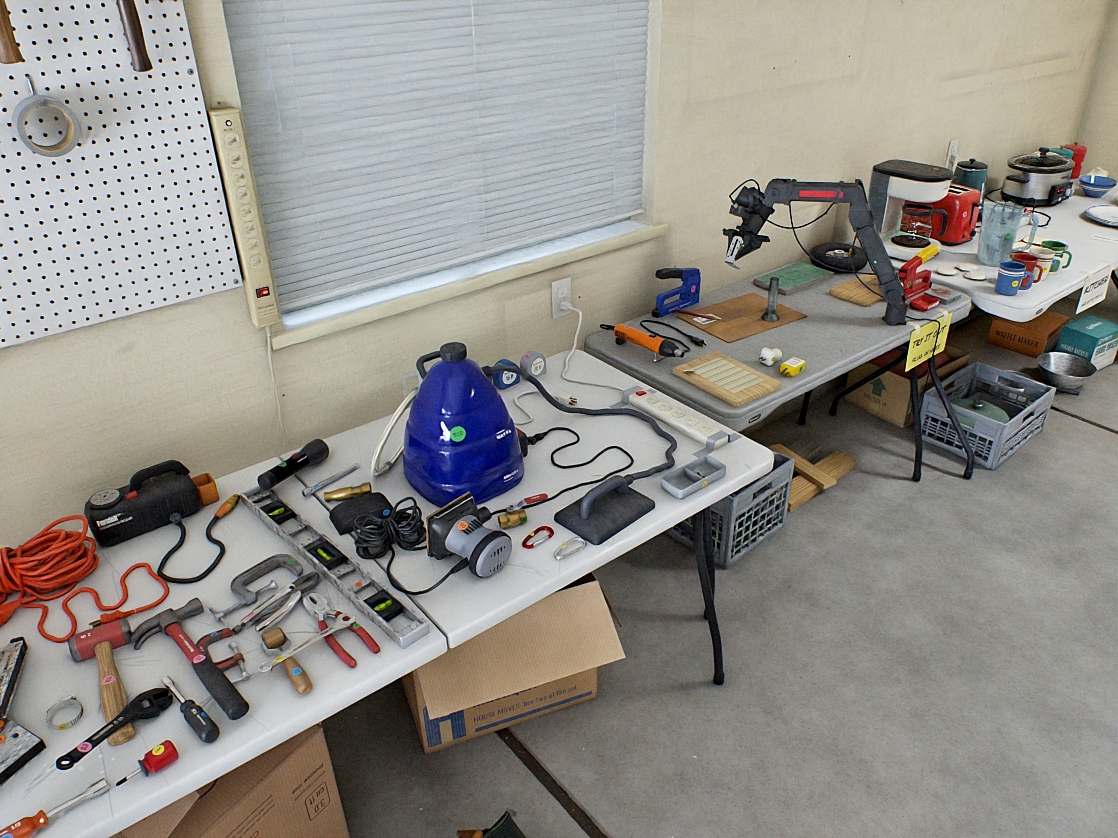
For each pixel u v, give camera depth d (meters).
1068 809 1.967
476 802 2.015
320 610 1.519
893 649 2.417
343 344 2.088
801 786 2.039
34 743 1.257
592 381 2.286
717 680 2.303
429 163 2.085
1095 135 4.252
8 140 1.466
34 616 1.531
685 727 2.196
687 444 2.006
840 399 3.675
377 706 2.269
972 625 2.493
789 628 2.497
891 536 2.859
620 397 2.208
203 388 1.903
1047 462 3.230
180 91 1.609
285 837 1.683
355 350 2.116
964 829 1.931
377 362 2.172
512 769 2.094
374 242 2.084
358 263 2.079
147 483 1.746
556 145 2.317
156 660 1.436
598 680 2.337
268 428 2.048
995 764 2.079
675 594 2.631
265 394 2.007
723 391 2.191
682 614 2.555
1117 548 2.783
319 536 1.701
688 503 1.805
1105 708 2.218
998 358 3.995
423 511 1.793
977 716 2.207
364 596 1.569
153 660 1.436
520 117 2.206
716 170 2.692
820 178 3.060
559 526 1.743
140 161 1.614
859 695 2.276
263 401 2.011
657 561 2.767
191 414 1.910
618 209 2.554
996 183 3.956
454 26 1.989
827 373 2.335
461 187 2.178
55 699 1.363
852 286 2.797
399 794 2.036
